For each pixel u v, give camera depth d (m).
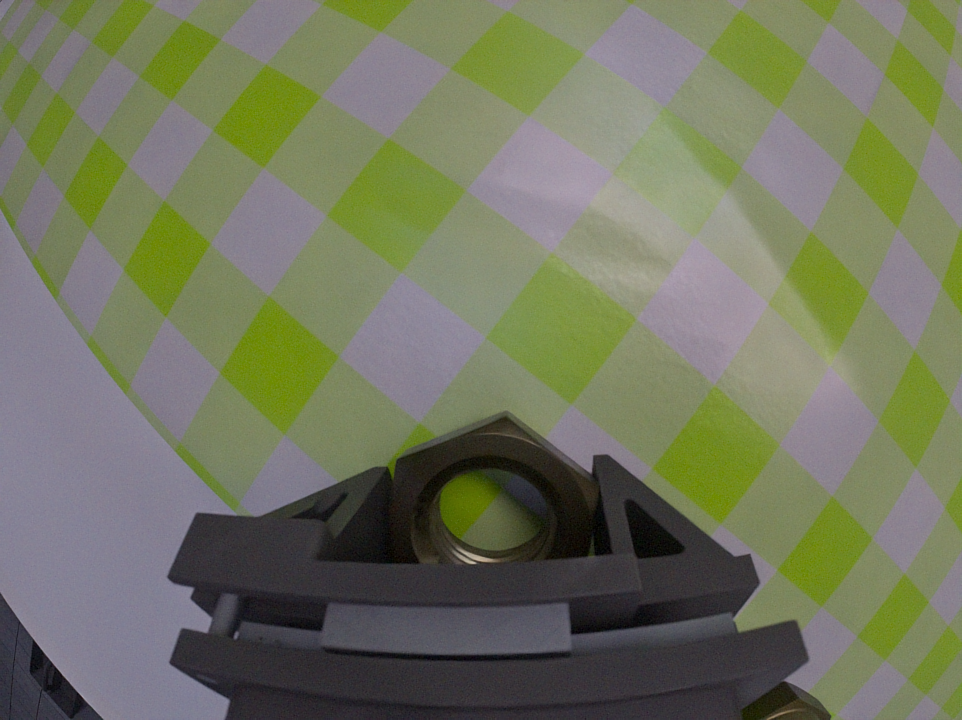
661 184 0.138
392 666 0.059
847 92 0.130
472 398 0.144
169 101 0.154
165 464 0.155
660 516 0.103
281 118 0.149
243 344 0.151
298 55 0.149
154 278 0.154
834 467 0.133
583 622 0.072
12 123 0.167
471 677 0.057
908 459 0.129
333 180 0.147
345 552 0.091
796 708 0.118
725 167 0.136
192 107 0.153
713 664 0.052
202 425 0.152
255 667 0.059
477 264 0.143
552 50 0.140
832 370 0.133
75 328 0.159
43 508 0.164
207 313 0.152
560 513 0.110
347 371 0.147
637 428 0.139
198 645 0.062
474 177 0.143
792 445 0.134
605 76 0.139
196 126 0.153
